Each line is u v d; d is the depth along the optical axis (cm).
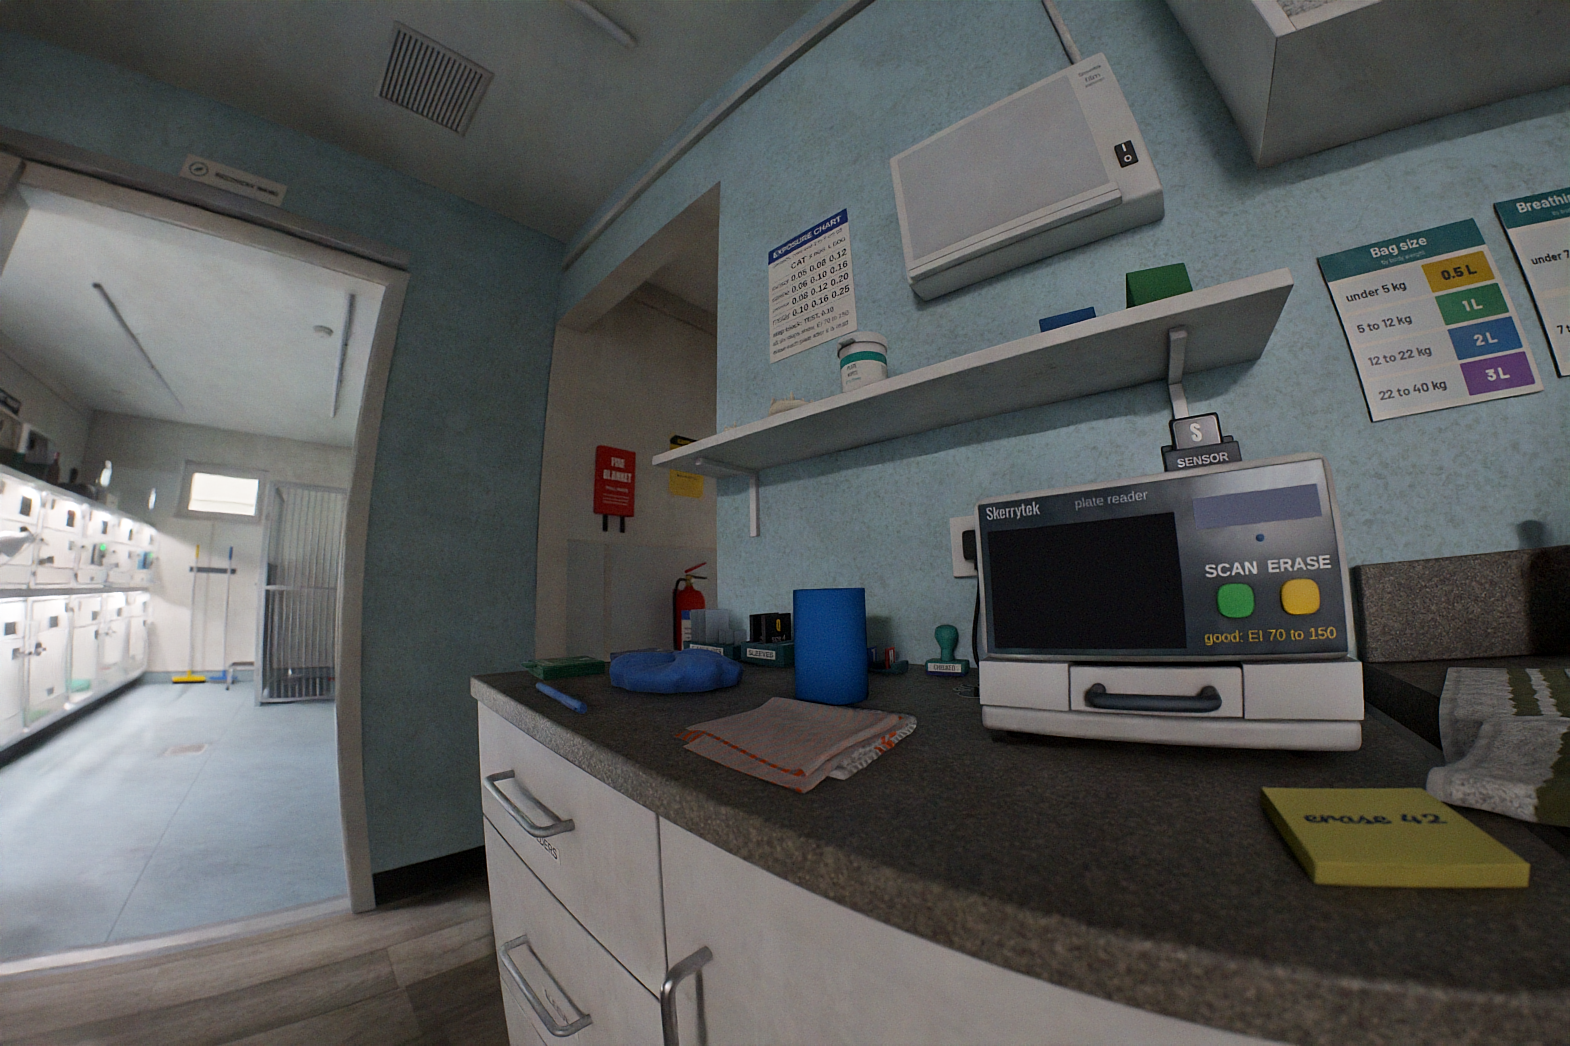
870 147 83.5
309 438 407.0
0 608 126.2
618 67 114.6
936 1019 16.0
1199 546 25.2
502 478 162.1
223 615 340.8
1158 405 50.1
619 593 192.8
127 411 285.9
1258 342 39.1
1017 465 61.5
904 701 46.7
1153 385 50.6
